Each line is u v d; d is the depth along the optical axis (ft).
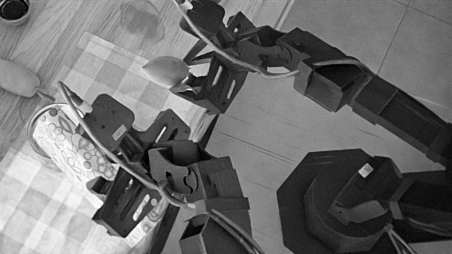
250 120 4.913
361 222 4.380
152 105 4.548
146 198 4.317
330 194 4.443
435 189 3.895
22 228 4.234
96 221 3.214
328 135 4.881
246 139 4.860
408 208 3.957
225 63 3.974
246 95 4.984
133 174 2.996
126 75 4.626
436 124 3.513
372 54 8.081
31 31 4.739
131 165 3.195
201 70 4.652
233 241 2.917
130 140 3.130
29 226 4.239
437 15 8.288
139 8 4.820
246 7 4.837
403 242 4.302
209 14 3.831
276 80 5.031
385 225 4.371
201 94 3.916
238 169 4.778
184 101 4.563
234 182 3.006
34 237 4.215
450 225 4.538
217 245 2.877
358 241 4.391
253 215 4.660
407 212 3.992
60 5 4.818
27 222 4.248
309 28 8.194
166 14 4.806
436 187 3.901
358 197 4.166
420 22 8.249
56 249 4.192
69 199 4.305
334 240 4.430
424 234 4.602
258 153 4.823
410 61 8.056
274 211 4.673
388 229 4.365
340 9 8.297
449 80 7.974
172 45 4.718
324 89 3.581
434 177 4.594
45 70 4.633
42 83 4.598
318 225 4.445
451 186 3.422
